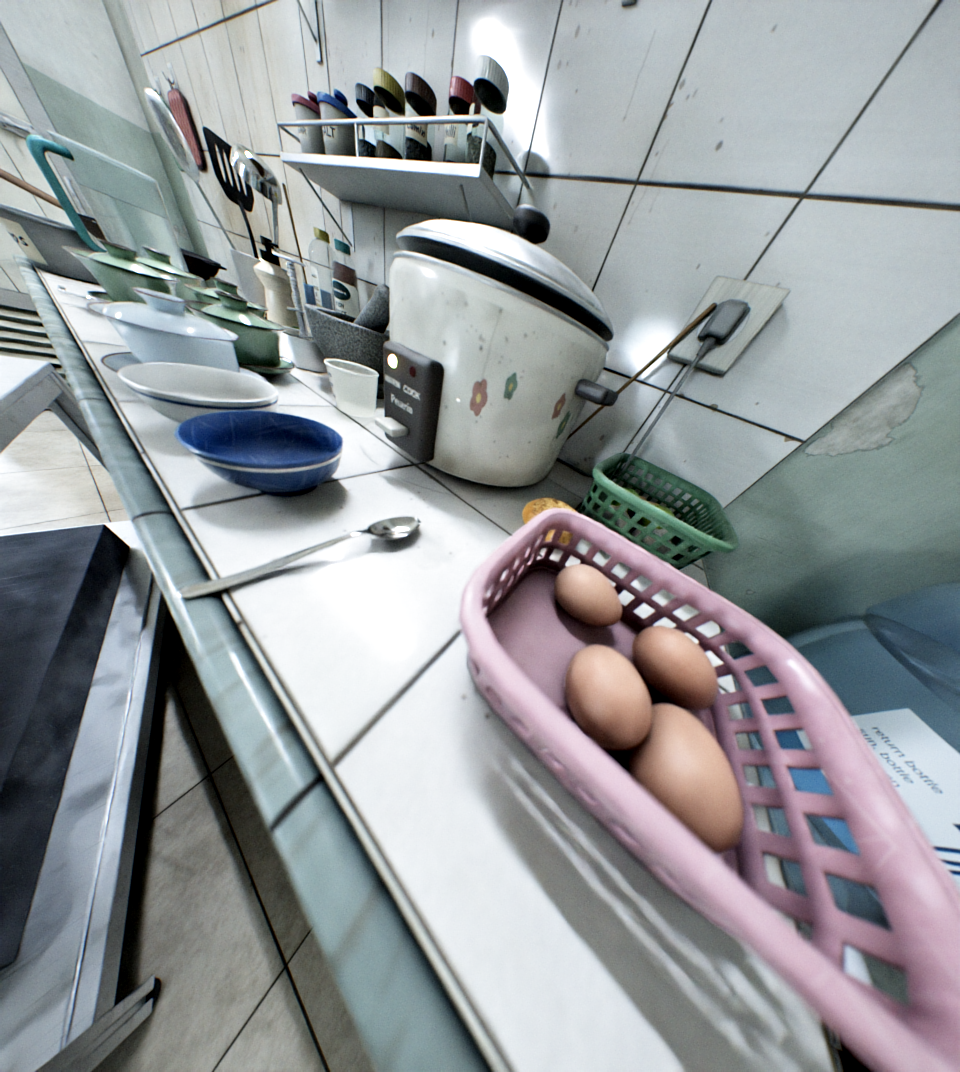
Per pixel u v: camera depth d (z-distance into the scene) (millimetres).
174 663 647
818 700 114
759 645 141
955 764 168
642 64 273
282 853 75
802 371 291
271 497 183
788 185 251
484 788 98
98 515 879
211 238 1091
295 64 521
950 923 63
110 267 325
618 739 98
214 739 570
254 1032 366
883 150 218
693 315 305
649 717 101
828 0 208
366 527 190
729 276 296
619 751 120
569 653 154
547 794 103
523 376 202
